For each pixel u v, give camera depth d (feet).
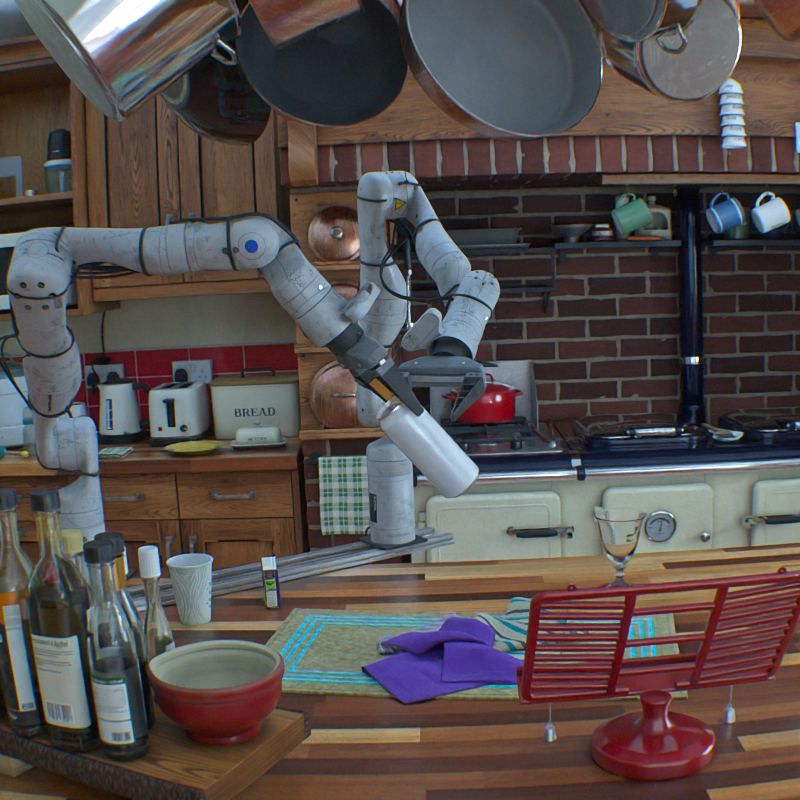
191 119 5.291
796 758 3.637
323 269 10.005
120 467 10.618
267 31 3.941
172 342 12.395
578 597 3.466
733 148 9.287
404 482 6.758
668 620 5.276
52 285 4.450
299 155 9.272
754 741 3.833
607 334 11.913
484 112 4.253
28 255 4.429
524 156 9.459
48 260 4.440
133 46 3.836
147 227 4.554
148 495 10.736
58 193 10.775
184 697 3.441
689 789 3.513
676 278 11.787
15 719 3.572
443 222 11.789
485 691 4.532
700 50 4.693
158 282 11.204
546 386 12.027
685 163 9.399
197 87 5.045
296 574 6.389
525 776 3.735
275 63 4.837
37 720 3.588
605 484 10.033
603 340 11.926
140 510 10.763
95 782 3.411
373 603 5.869
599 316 11.897
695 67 4.736
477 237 10.958
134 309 12.352
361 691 4.594
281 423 11.604
